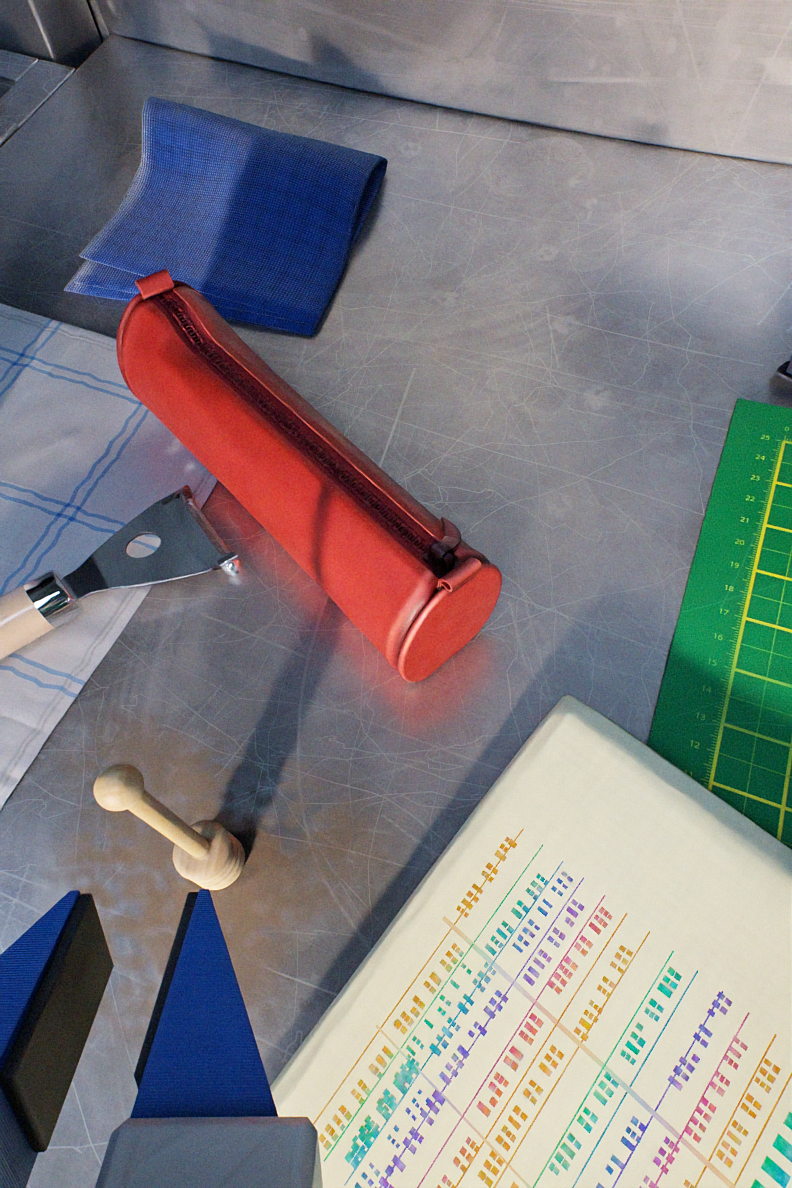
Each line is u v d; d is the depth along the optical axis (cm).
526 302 44.0
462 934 27.3
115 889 29.9
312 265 45.3
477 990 26.5
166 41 56.9
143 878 30.0
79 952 13.1
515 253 45.9
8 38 58.0
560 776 29.4
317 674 33.7
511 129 51.3
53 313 45.3
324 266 45.3
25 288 46.4
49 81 56.3
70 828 31.1
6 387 42.6
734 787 30.3
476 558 29.1
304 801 31.1
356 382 41.9
